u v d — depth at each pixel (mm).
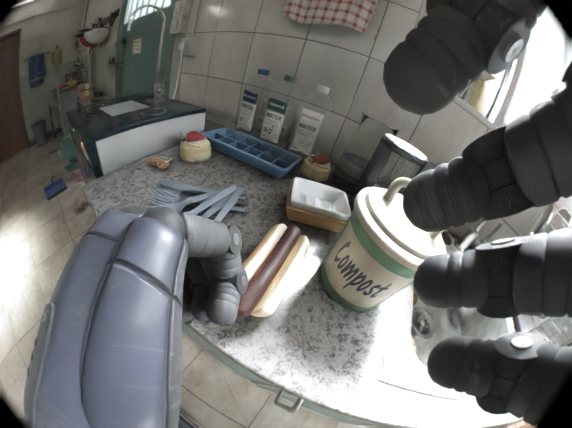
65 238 834
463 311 437
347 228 219
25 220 702
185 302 96
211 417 492
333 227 341
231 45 541
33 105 1037
